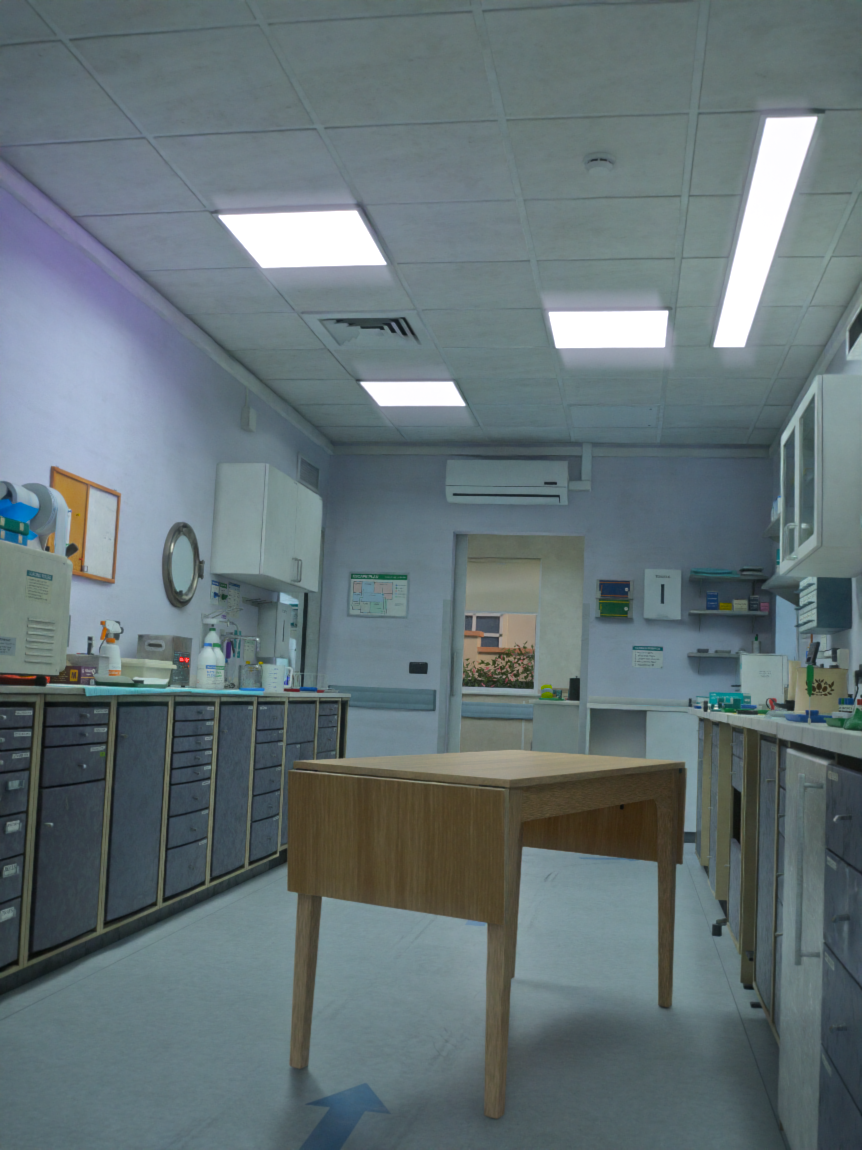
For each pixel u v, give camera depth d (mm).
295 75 3378
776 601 7550
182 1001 3300
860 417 4008
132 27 3144
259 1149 2259
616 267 4804
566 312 5365
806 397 4294
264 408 6969
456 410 7388
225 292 5318
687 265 4743
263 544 6095
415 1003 3399
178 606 5670
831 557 4274
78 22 3125
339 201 4263
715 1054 3002
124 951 3873
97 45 3240
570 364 6251
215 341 6117
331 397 7189
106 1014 3129
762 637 7833
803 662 6332
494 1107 2478
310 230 4517
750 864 3824
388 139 3759
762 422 7337
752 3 2912
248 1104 2505
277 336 5968
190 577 5825
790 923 2374
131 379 5112
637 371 6325
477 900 2523
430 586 8263
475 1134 2390
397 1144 2319
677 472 8051
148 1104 2472
